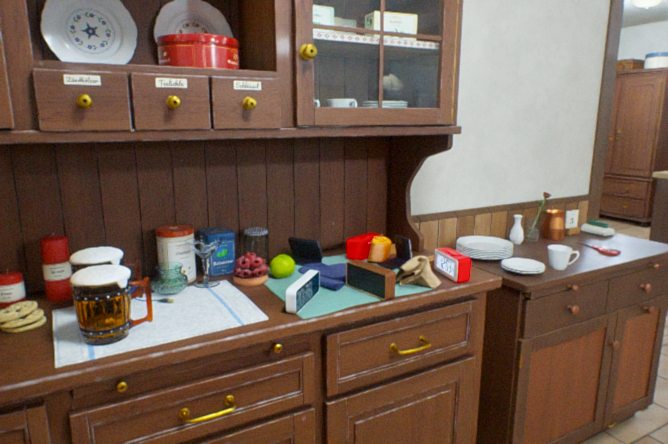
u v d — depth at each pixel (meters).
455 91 1.393
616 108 6.092
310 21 1.117
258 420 1.101
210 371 1.020
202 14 1.307
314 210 1.599
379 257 1.469
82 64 0.931
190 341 0.973
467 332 1.361
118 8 1.201
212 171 1.409
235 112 1.076
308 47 1.096
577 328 1.738
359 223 1.696
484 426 1.785
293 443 1.140
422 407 1.327
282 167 1.514
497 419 1.722
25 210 1.199
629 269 1.823
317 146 1.560
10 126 0.876
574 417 1.853
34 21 1.137
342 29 1.167
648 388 2.090
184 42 1.054
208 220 1.432
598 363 1.864
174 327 1.031
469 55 1.830
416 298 1.222
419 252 1.612
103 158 1.263
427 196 1.859
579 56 2.135
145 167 1.317
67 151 1.220
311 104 1.157
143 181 1.322
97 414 0.901
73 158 1.229
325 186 1.602
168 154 1.340
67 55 1.153
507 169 2.046
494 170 2.010
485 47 1.861
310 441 1.158
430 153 1.506
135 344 0.954
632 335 1.951
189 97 1.022
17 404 0.851
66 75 0.907
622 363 1.954
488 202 2.028
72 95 0.918
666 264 1.964
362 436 1.239
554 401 1.766
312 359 1.116
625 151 6.049
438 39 1.311
